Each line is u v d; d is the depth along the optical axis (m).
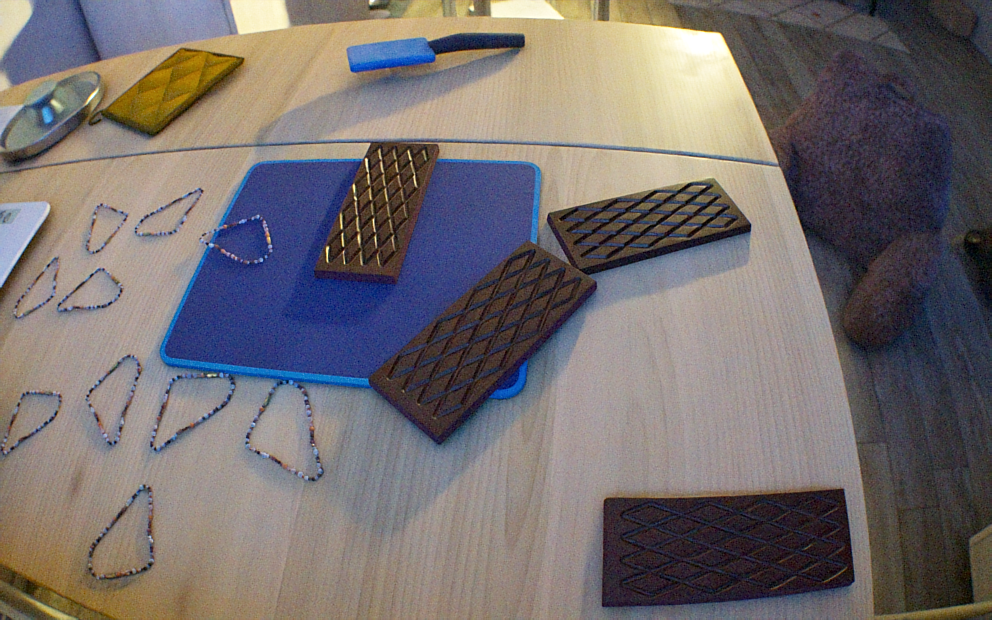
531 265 0.437
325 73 0.659
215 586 0.312
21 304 0.467
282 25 1.324
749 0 2.463
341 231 0.471
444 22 0.725
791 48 2.156
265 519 0.340
